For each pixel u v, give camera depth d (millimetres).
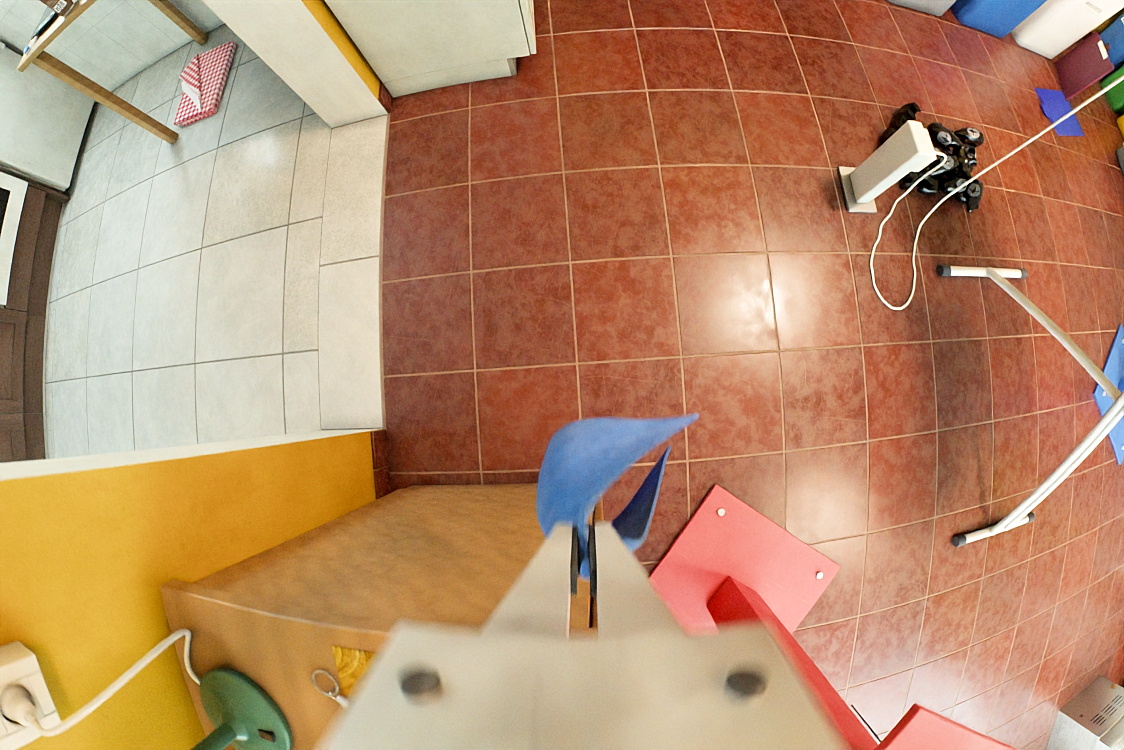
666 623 94
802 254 1053
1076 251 935
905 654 952
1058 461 918
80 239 1343
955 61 1015
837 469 1016
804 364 1040
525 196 1130
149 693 331
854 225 1041
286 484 715
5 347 1083
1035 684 853
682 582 1029
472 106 1162
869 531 997
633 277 1093
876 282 1028
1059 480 713
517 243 1125
